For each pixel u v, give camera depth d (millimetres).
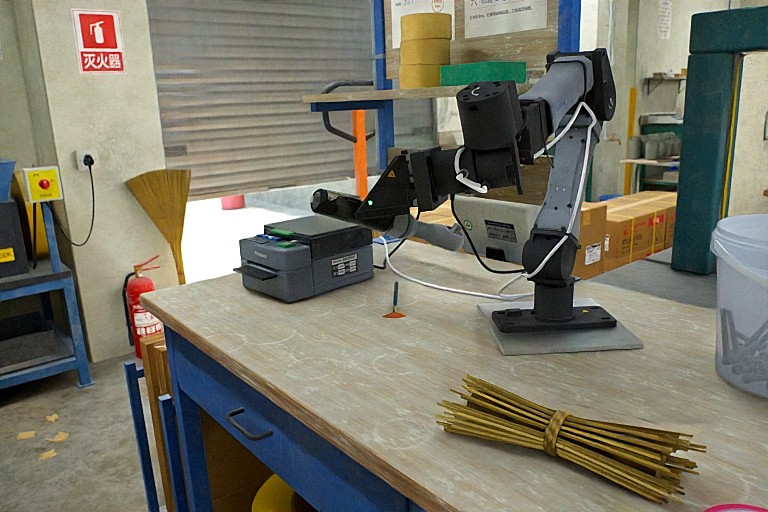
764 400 715
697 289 1188
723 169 1233
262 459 975
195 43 3280
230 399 1025
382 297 1152
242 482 1598
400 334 967
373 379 814
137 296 2748
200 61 3309
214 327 1028
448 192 747
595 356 857
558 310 935
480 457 627
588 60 881
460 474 600
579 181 921
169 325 1113
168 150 3235
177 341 1190
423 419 707
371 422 705
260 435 902
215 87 3390
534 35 1146
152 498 1677
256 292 1212
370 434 679
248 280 1220
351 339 954
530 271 930
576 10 1074
